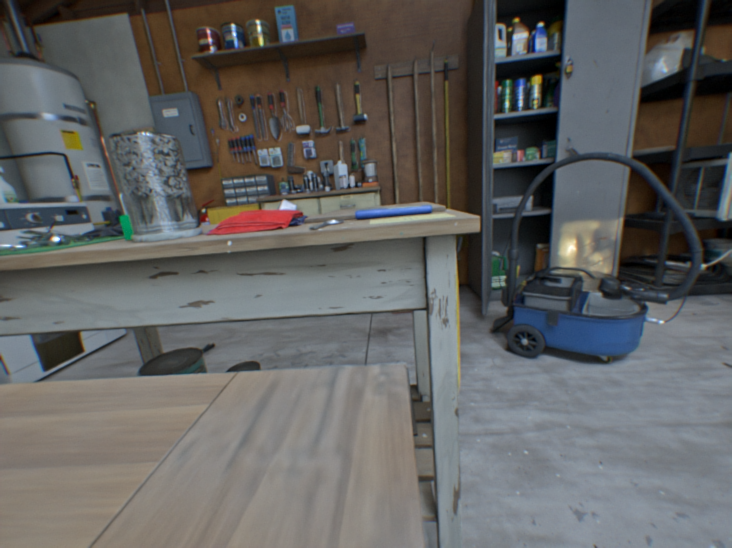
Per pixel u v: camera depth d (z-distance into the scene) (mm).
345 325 2093
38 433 164
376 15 2255
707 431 1005
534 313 1447
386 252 470
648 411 1107
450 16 2225
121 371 1762
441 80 2332
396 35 2278
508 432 1069
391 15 2248
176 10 2342
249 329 2184
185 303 516
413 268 474
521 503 832
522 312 1481
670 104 2273
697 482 848
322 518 105
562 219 2105
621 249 2558
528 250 2595
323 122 2464
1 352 1568
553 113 2163
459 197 2540
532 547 732
